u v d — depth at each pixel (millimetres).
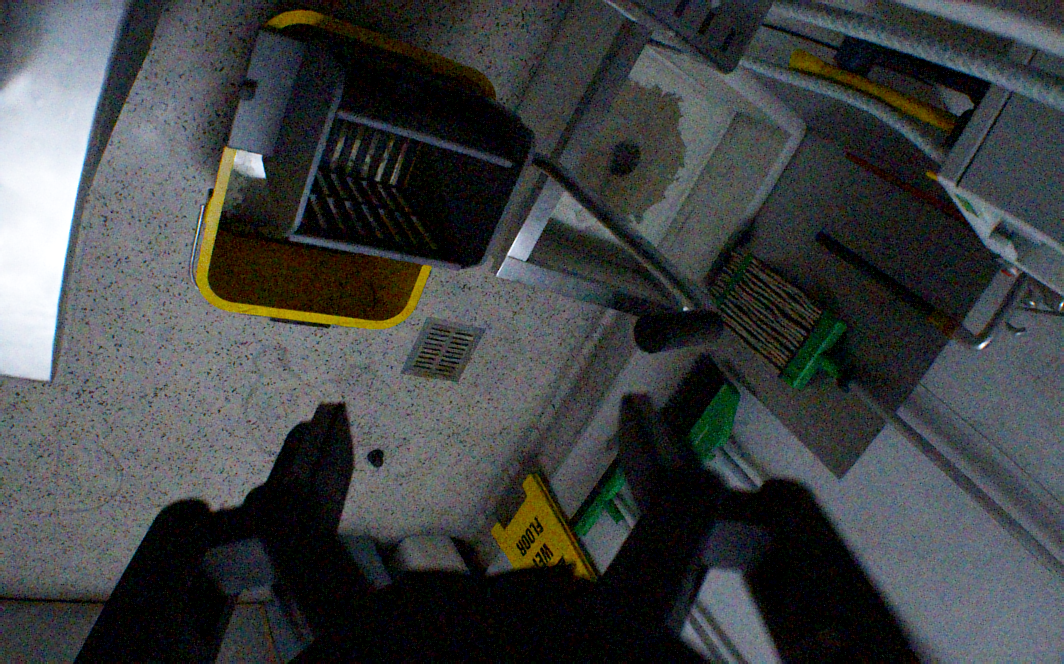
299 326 1363
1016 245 447
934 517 1030
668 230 1612
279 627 1815
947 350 1065
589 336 1822
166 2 867
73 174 236
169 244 1112
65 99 217
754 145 1436
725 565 127
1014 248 432
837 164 1304
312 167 583
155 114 964
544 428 1950
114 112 462
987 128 344
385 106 678
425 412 1701
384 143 898
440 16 1102
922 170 1025
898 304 1154
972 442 1000
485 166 763
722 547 126
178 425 1354
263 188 996
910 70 588
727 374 1468
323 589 92
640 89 1330
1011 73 279
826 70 656
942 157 548
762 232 1443
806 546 108
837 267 1275
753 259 1357
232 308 880
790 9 412
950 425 1038
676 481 128
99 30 209
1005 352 976
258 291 927
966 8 143
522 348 1727
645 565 99
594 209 656
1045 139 313
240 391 1385
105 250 1052
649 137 1421
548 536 1769
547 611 97
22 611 1366
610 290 1382
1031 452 911
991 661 885
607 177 1436
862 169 1253
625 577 96
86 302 1087
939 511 1025
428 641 91
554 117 1162
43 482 1250
